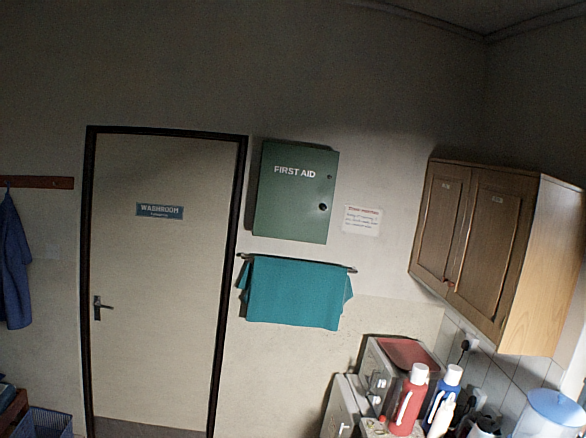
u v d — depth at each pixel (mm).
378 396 1950
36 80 1934
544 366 1338
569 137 1204
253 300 2191
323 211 1994
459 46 1778
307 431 2602
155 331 2523
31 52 1876
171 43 1869
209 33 1847
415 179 2057
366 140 2005
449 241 1751
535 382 1380
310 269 2140
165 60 1902
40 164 2096
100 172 2215
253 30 1834
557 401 1028
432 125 1951
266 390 2507
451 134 1958
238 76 1923
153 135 2118
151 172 2210
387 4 1701
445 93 1883
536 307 1228
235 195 2214
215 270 2384
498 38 1583
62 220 2201
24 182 2114
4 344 2479
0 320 2356
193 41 1864
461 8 1470
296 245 2208
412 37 1790
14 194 2155
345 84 1911
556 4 1019
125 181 2230
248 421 2588
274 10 1790
